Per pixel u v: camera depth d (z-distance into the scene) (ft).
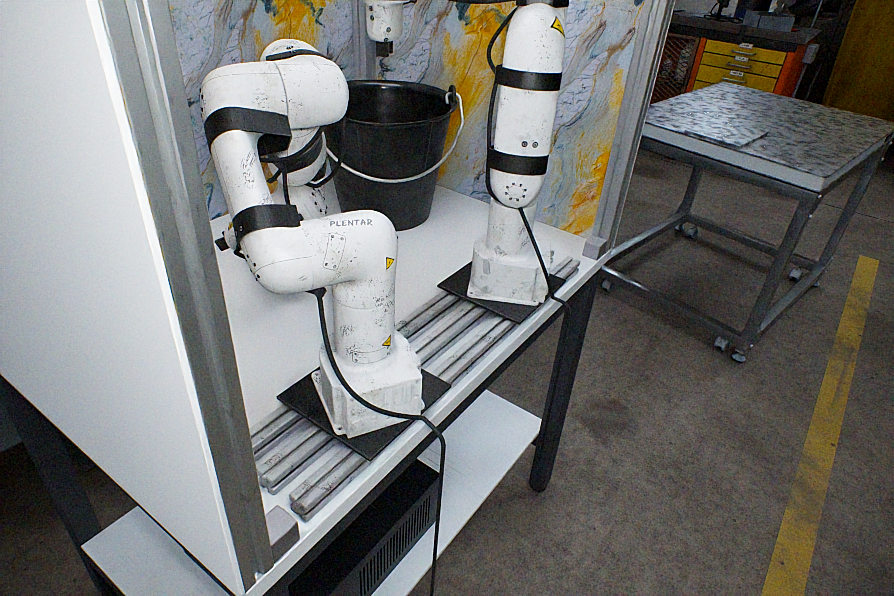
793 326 8.368
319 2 4.375
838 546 5.484
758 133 7.051
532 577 5.043
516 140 2.682
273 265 2.075
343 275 2.221
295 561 2.282
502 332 3.276
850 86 13.471
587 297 4.430
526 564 5.137
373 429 2.578
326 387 2.573
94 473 5.640
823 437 6.615
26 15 1.153
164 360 1.519
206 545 2.043
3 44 1.271
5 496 5.385
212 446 1.663
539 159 2.735
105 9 1.032
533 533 5.391
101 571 4.148
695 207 11.506
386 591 4.081
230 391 1.639
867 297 9.131
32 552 4.966
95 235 1.431
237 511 1.868
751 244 9.735
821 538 5.542
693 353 7.720
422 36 4.528
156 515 2.283
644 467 6.103
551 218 4.543
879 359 7.860
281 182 2.830
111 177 1.241
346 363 2.542
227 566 1.999
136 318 1.508
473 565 5.099
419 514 4.217
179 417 1.640
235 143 2.094
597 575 5.095
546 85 2.541
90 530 4.246
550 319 3.878
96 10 1.021
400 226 4.321
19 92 1.331
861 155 6.960
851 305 8.914
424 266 3.964
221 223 4.281
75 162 1.316
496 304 3.439
